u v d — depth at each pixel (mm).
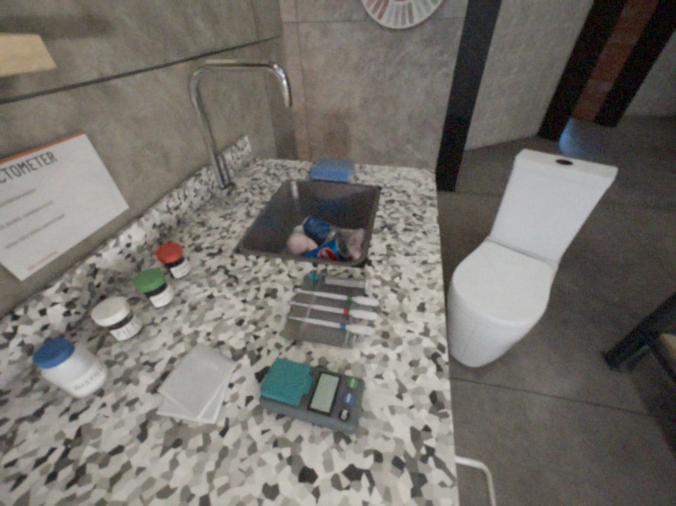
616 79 3652
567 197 1147
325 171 881
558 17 2836
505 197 1301
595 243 2064
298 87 2360
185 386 420
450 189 2657
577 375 1353
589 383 1324
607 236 2121
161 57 646
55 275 491
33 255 452
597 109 3894
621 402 1263
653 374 1354
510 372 1369
